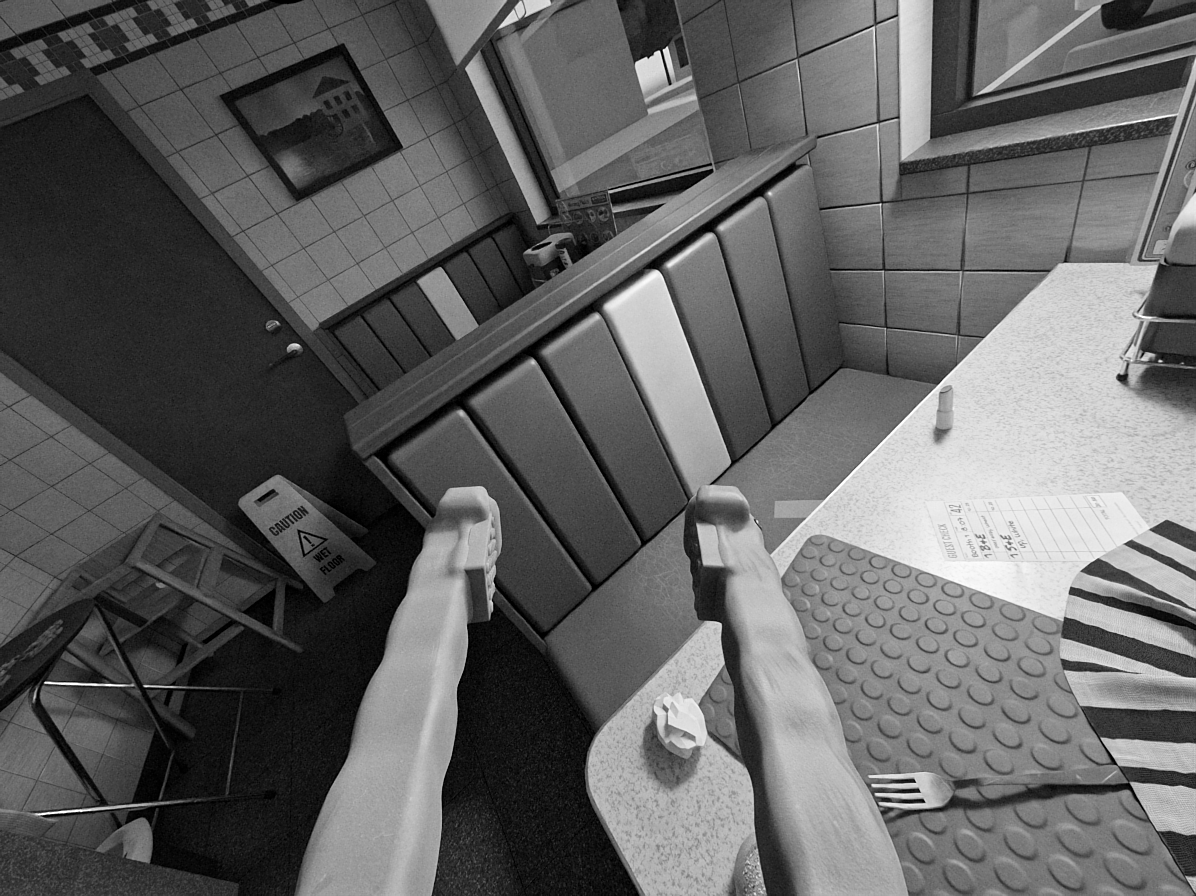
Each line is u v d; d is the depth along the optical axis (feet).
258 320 6.618
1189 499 1.454
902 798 1.195
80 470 6.113
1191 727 1.092
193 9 5.334
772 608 0.327
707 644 1.743
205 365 6.470
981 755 1.205
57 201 5.292
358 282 7.082
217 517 7.103
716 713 1.541
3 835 2.958
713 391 3.343
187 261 6.027
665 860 1.319
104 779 5.178
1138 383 1.817
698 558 0.400
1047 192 2.461
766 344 3.477
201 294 6.205
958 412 2.068
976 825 1.118
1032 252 2.669
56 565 6.300
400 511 8.463
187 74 5.473
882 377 3.771
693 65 3.604
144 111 5.393
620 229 5.720
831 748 0.232
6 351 5.459
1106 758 1.113
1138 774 1.065
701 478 3.532
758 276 3.242
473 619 0.390
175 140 5.595
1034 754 1.167
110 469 6.269
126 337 5.958
